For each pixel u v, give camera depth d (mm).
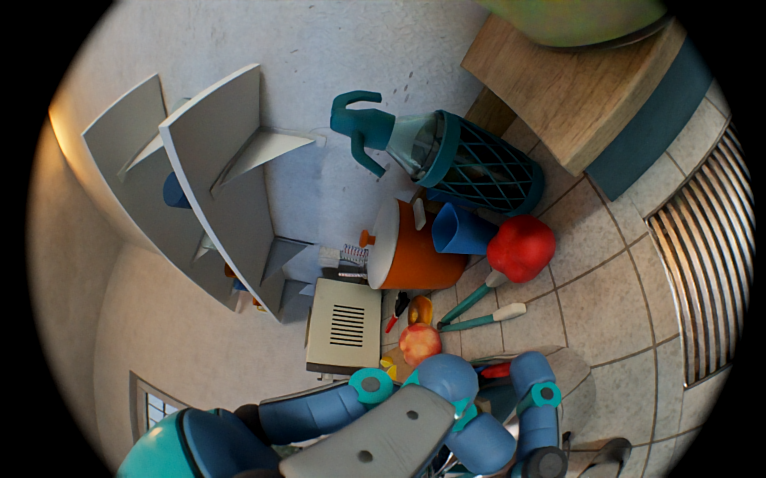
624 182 110
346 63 247
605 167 104
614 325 111
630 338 89
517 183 218
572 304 167
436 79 269
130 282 683
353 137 195
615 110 53
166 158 292
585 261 162
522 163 215
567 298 175
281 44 203
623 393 70
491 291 301
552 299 195
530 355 64
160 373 560
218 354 824
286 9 152
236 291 865
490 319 260
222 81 164
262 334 997
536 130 112
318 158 409
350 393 53
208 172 208
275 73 244
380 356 703
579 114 76
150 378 496
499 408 85
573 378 100
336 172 443
